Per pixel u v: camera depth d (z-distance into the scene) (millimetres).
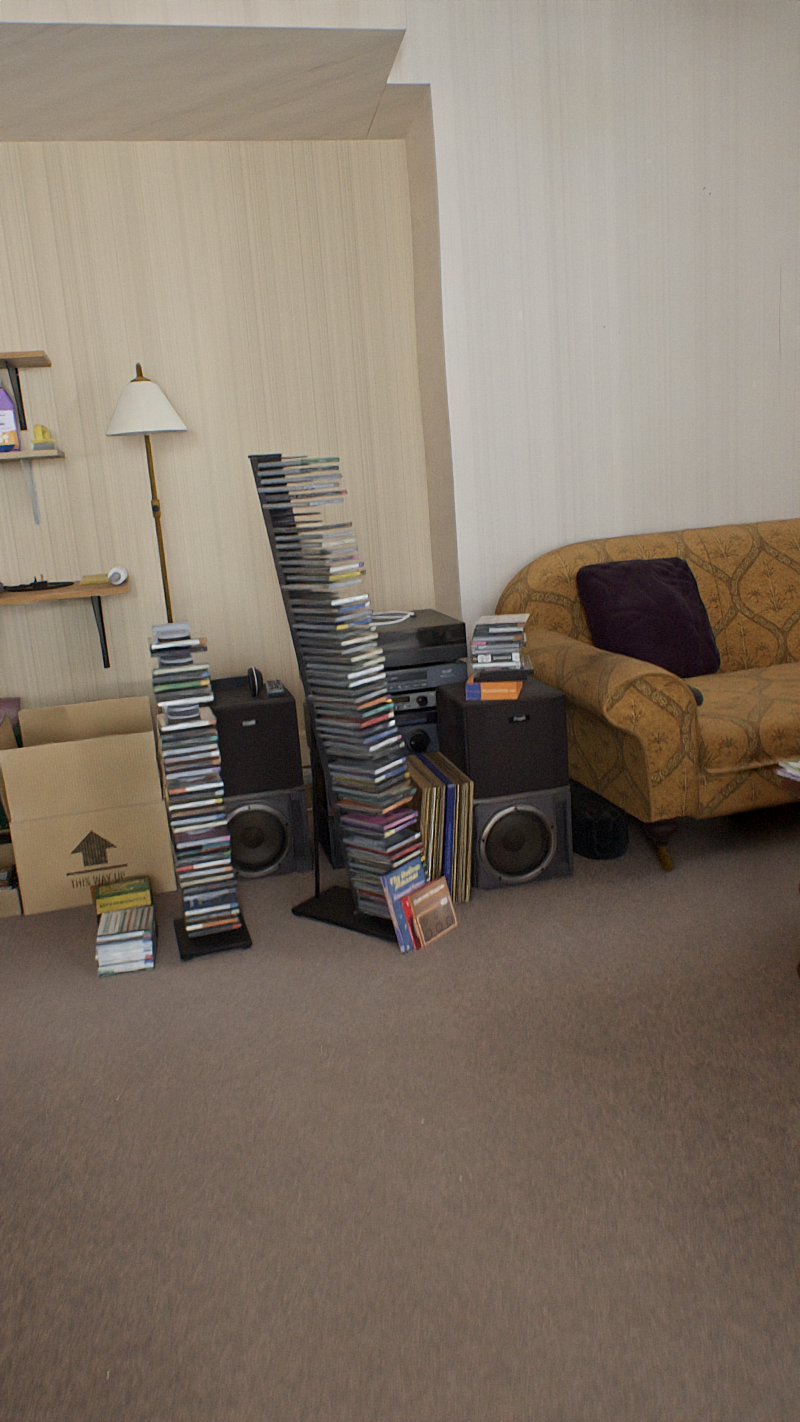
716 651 3147
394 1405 1223
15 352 3177
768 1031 1936
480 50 3252
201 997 2227
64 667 3676
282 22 2851
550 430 3561
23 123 3197
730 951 2251
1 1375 1306
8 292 3388
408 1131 1725
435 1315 1348
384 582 3889
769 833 2908
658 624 3056
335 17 2880
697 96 3444
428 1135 1711
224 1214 1563
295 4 2849
